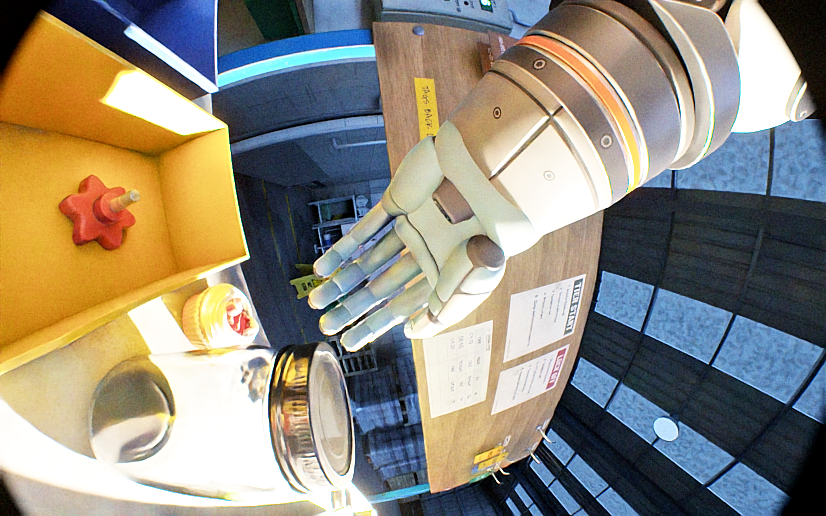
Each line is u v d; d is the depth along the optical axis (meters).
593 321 3.972
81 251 0.053
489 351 0.356
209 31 0.076
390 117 0.218
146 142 0.084
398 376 4.273
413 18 0.496
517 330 0.356
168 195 0.117
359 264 0.150
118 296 0.072
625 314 3.191
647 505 1.990
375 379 4.365
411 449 4.122
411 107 0.218
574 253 0.334
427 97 0.216
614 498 2.865
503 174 0.059
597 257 0.353
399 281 0.149
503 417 0.448
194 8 0.063
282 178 1.966
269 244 1.877
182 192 0.120
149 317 0.100
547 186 0.050
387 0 0.429
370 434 4.242
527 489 5.915
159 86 0.052
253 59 0.167
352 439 0.104
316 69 0.604
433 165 0.080
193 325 0.131
